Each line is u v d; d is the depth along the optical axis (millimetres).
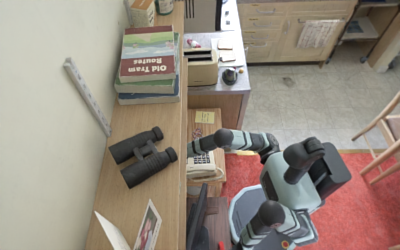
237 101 1778
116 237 505
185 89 1256
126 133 751
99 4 712
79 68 584
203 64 1545
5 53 360
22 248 386
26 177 398
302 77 2886
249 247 1025
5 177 355
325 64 2985
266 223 870
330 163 1070
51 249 461
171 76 764
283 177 1141
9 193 362
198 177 1501
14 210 371
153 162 644
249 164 2332
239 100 1769
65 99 520
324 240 1969
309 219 1071
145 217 464
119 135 748
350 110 2619
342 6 2309
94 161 657
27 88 405
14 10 379
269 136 1277
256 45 2661
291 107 2664
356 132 2476
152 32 859
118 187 661
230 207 1893
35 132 422
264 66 2995
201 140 1170
